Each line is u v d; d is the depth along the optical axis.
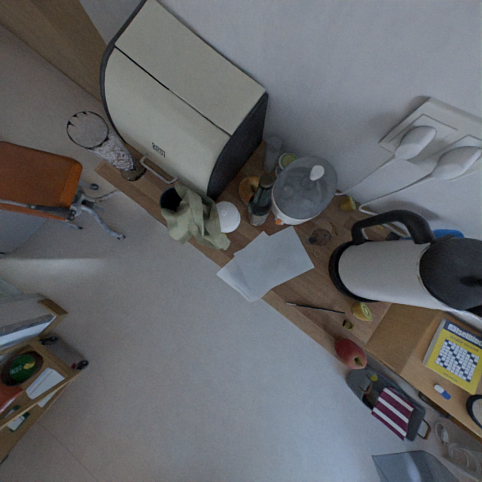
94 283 1.349
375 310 0.479
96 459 1.215
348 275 0.427
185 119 0.400
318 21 0.285
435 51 0.248
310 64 0.327
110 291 1.340
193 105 0.396
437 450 1.203
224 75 0.404
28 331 1.170
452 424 1.218
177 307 1.318
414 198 0.413
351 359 0.412
